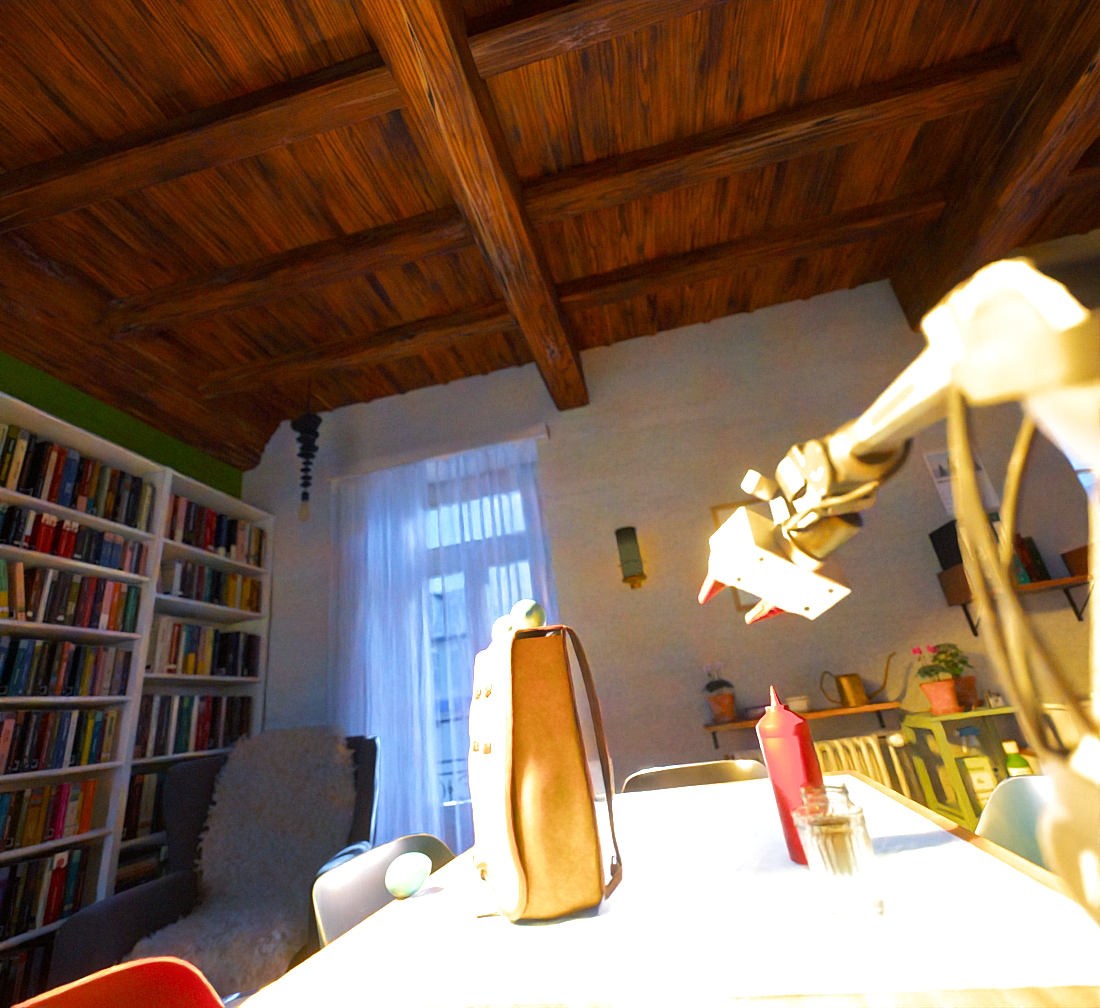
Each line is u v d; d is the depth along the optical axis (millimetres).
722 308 3232
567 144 2166
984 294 287
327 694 3005
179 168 1930
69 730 2063
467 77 1559
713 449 3039
